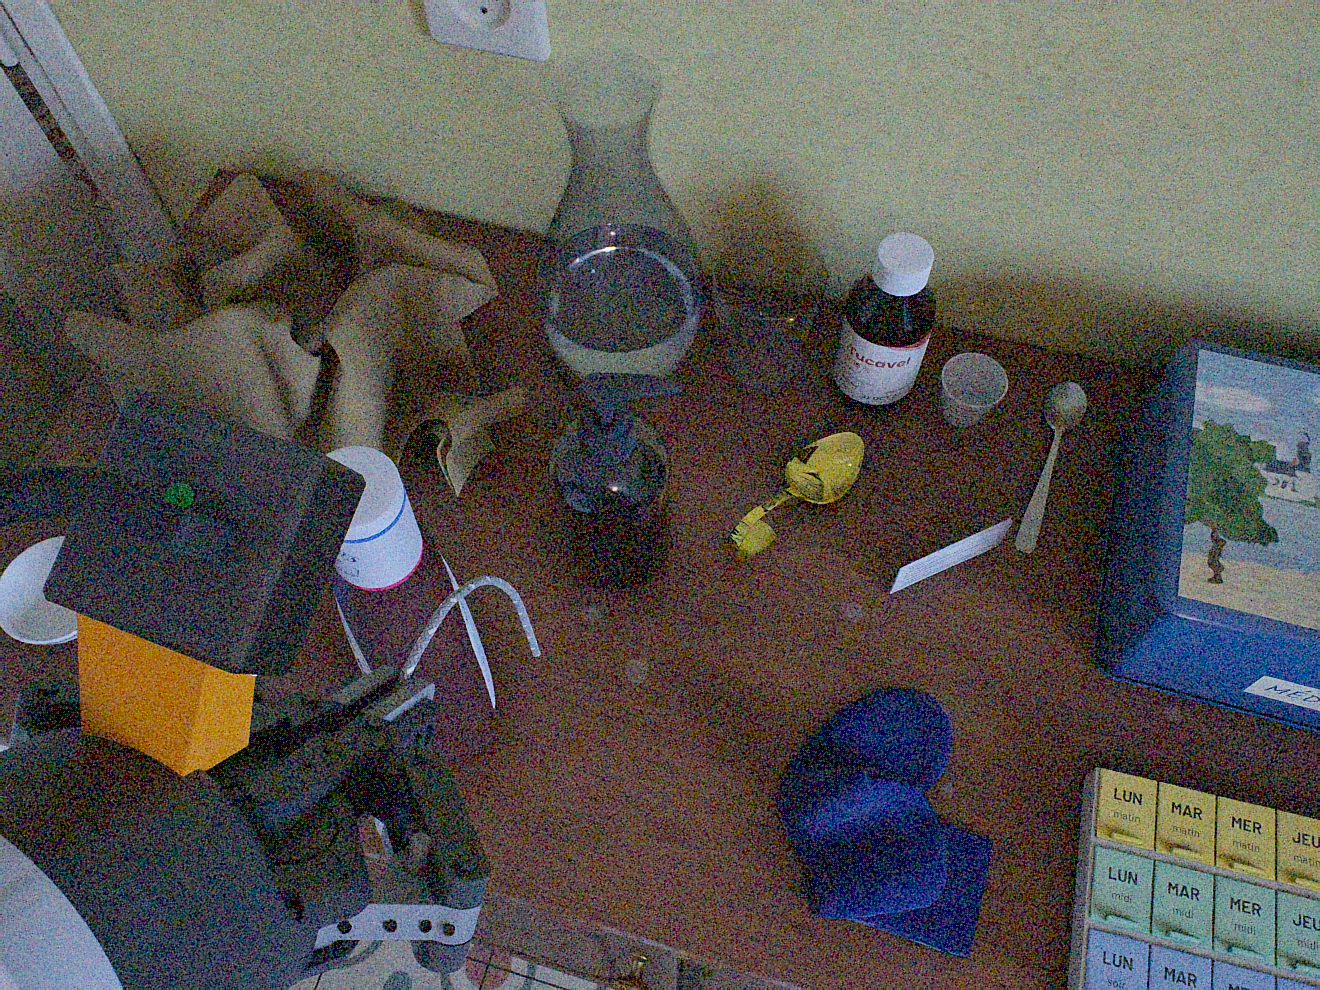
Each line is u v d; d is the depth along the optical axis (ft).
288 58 2.495
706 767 2.118
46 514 0.513
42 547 2.291
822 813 1.975
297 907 0.741
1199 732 2.131
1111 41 1.888
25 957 0.499
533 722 2.166
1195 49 1.857
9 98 2.807
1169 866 1.940
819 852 2.000
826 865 1.975
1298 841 1.956
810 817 1.990
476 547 2.344
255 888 0.682
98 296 3.307
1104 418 2.462
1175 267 2.276
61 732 0.707
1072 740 2.128
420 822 0.874
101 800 0.634
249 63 2.546
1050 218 2.259
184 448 0.669
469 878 0.808
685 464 2.428
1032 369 2.526
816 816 1.984
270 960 0.693
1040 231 2.297
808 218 2.457
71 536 0.668
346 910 0.760
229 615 0.647
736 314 2.614
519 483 2.414
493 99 2.422
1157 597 1.912
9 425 3.121
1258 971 1.861
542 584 2.302
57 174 3.028
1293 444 2.035
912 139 2.188
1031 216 2.269
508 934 3.512
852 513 2.364
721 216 2.532
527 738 2.151
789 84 2.159
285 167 2.839
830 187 2.359
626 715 2.169
